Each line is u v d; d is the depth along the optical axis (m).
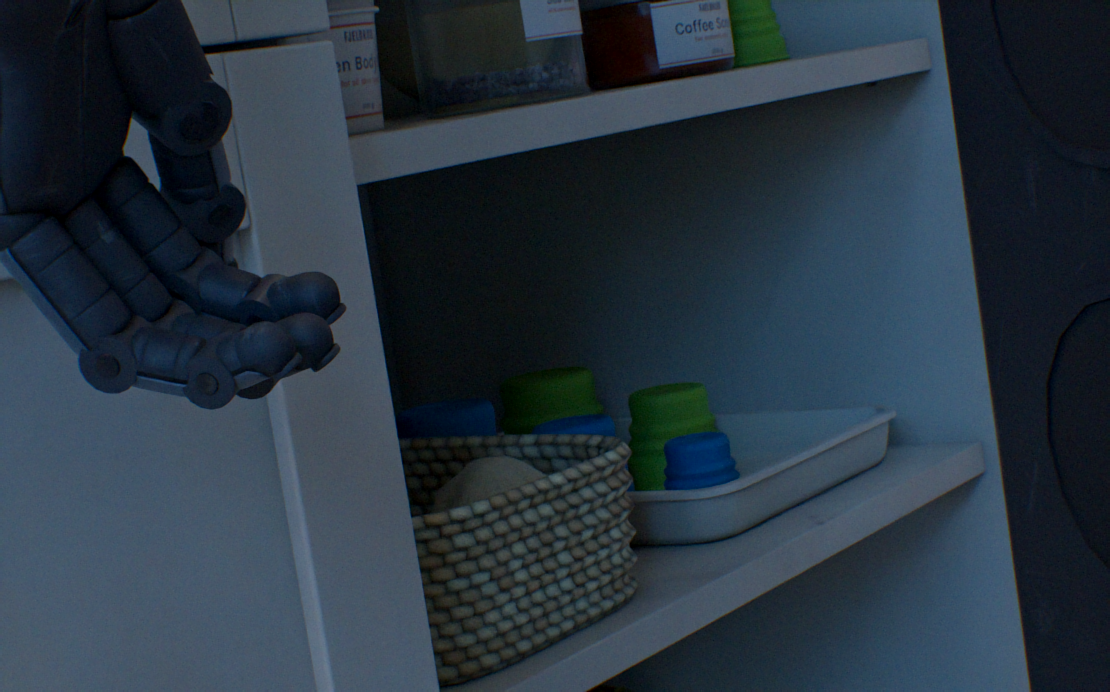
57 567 0.733
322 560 0.825
